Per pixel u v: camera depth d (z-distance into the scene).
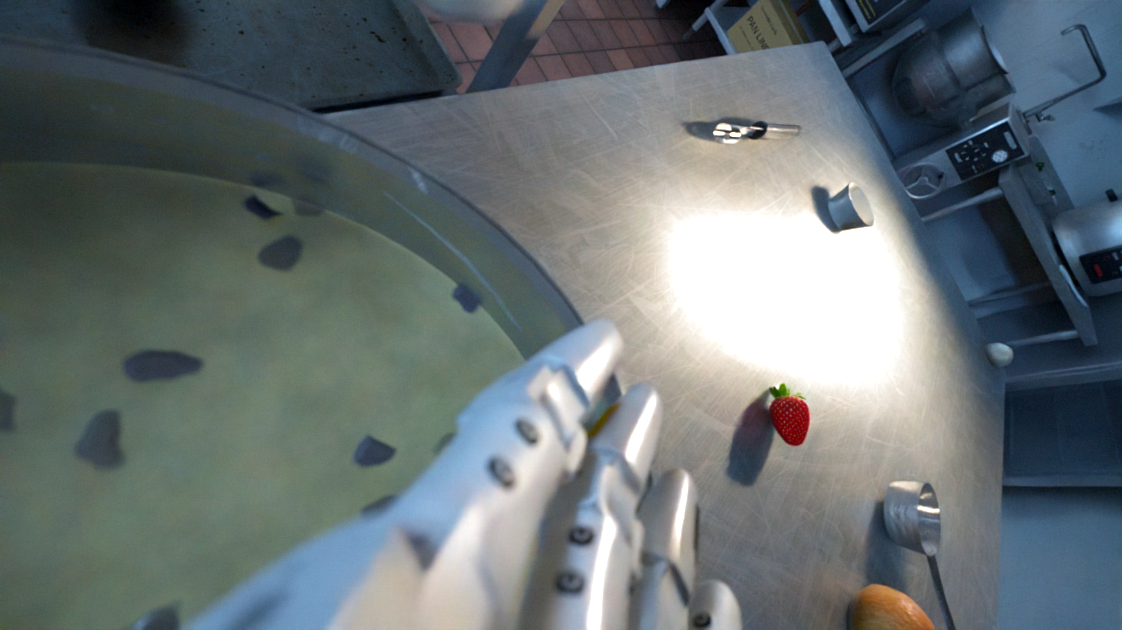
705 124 0.479
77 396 0.113
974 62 1.912
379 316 0.162
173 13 0.410
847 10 2.148
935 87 2.013
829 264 0.557
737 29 2.350
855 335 0.539
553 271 0.297
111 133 0.122
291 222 0.154
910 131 2.626
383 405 0.154
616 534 0.063
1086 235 1.986
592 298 0.310
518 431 0.051
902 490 0.437
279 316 0.144
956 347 0.757
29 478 0.105
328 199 0.157
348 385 0.149
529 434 0.052
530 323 0.179
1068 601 2.113
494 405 0.058
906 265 0.733
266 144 0.136
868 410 0.500
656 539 0.082
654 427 0.097
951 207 2.098
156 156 0.132
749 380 0.387
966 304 0.878
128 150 0.128
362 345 0.155
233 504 0.124
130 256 0.127
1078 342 2.124
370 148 0.142
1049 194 2.110
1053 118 2.108
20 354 0.109
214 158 0.137
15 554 0.100
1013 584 2.300
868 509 0.437
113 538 0.109
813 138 0.659
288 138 0.135
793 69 0.700
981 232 2.619
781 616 0.323
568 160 0.338
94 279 0.121
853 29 2.049
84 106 0.113
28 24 0.348
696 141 0.457
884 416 0.519
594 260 0.322
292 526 0.130
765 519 0.345
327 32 0.495
